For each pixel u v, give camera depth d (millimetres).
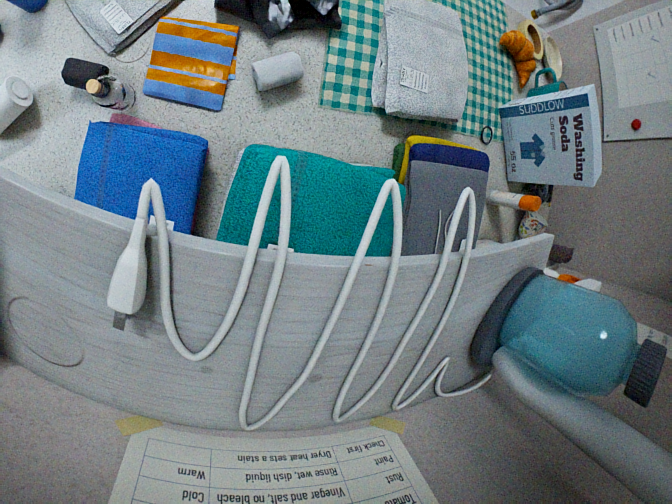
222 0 353
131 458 51
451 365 103
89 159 286
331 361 111
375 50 389
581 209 257
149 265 122
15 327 103
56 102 357
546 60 390
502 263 123
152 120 359
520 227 326
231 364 110
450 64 339
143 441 69
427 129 372
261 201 131
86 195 277
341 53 386
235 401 102
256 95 371
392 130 369
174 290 120
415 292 121
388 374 106
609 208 174
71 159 343
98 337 109
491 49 406
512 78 398
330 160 268
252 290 121
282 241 124
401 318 117
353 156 361
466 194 133
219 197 344
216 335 111
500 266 122
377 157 361
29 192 125
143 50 376
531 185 335
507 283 117
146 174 284
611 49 235
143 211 120
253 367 105
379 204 131
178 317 116
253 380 104
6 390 63
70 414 71
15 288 111
